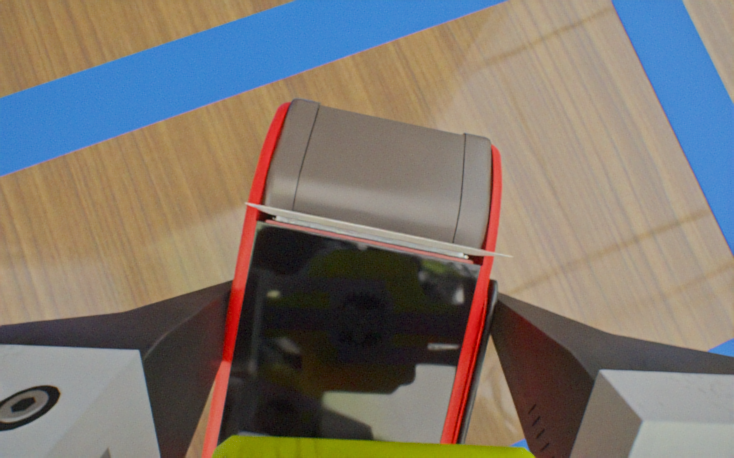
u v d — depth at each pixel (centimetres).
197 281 14.1
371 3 15.6
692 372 7.0
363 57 15.4
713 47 16.1
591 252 14.9
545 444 8.2
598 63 15.8
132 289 14.0
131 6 15.1
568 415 7.4
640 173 15.4
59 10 15.0
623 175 15.3
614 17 16.1
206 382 9.5
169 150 14.6
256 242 10.2
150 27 15.1
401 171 10.5
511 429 14.1
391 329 10.4
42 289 13.8
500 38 15.7
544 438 8.2
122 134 14.6
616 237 15.0
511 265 14.7
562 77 15.7
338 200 10.2
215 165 14.6
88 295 13.9
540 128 15.4
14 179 14.2
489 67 15.6
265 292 10.3
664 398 6.0
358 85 15.2
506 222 14.9
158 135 14.6
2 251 13.9
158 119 14.7
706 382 6.4
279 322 10.4
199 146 14.7
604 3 16.1
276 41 15.2
